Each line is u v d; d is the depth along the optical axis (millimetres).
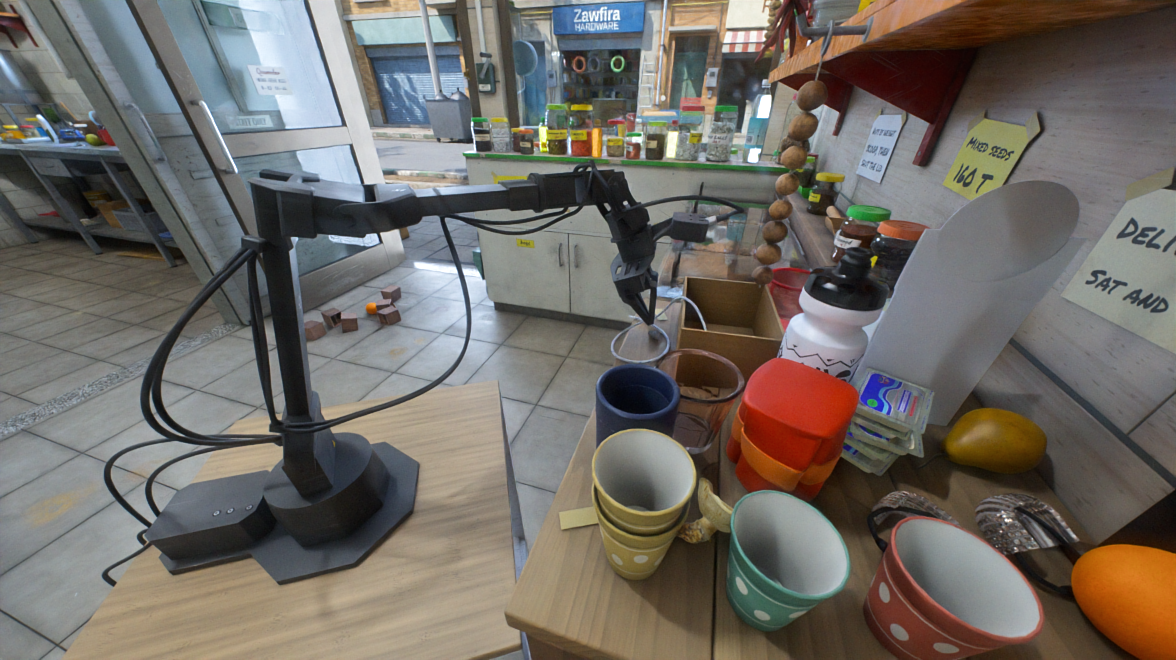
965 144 600
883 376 402
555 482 1375
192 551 468
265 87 2044
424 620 423
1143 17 368
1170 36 342
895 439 368
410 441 642
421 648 401
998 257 343
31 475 1392
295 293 379
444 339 2185
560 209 1936
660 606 286
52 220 3522
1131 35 376
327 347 2111
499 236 2129
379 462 539
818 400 324
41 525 1230
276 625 418
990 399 469
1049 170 443
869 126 1025
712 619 280
